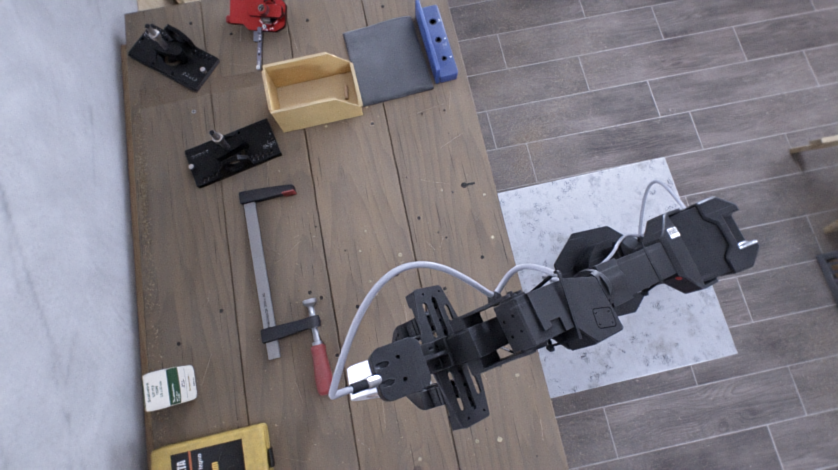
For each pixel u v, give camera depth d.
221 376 0.749
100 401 0.676
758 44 1.795
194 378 0.747
